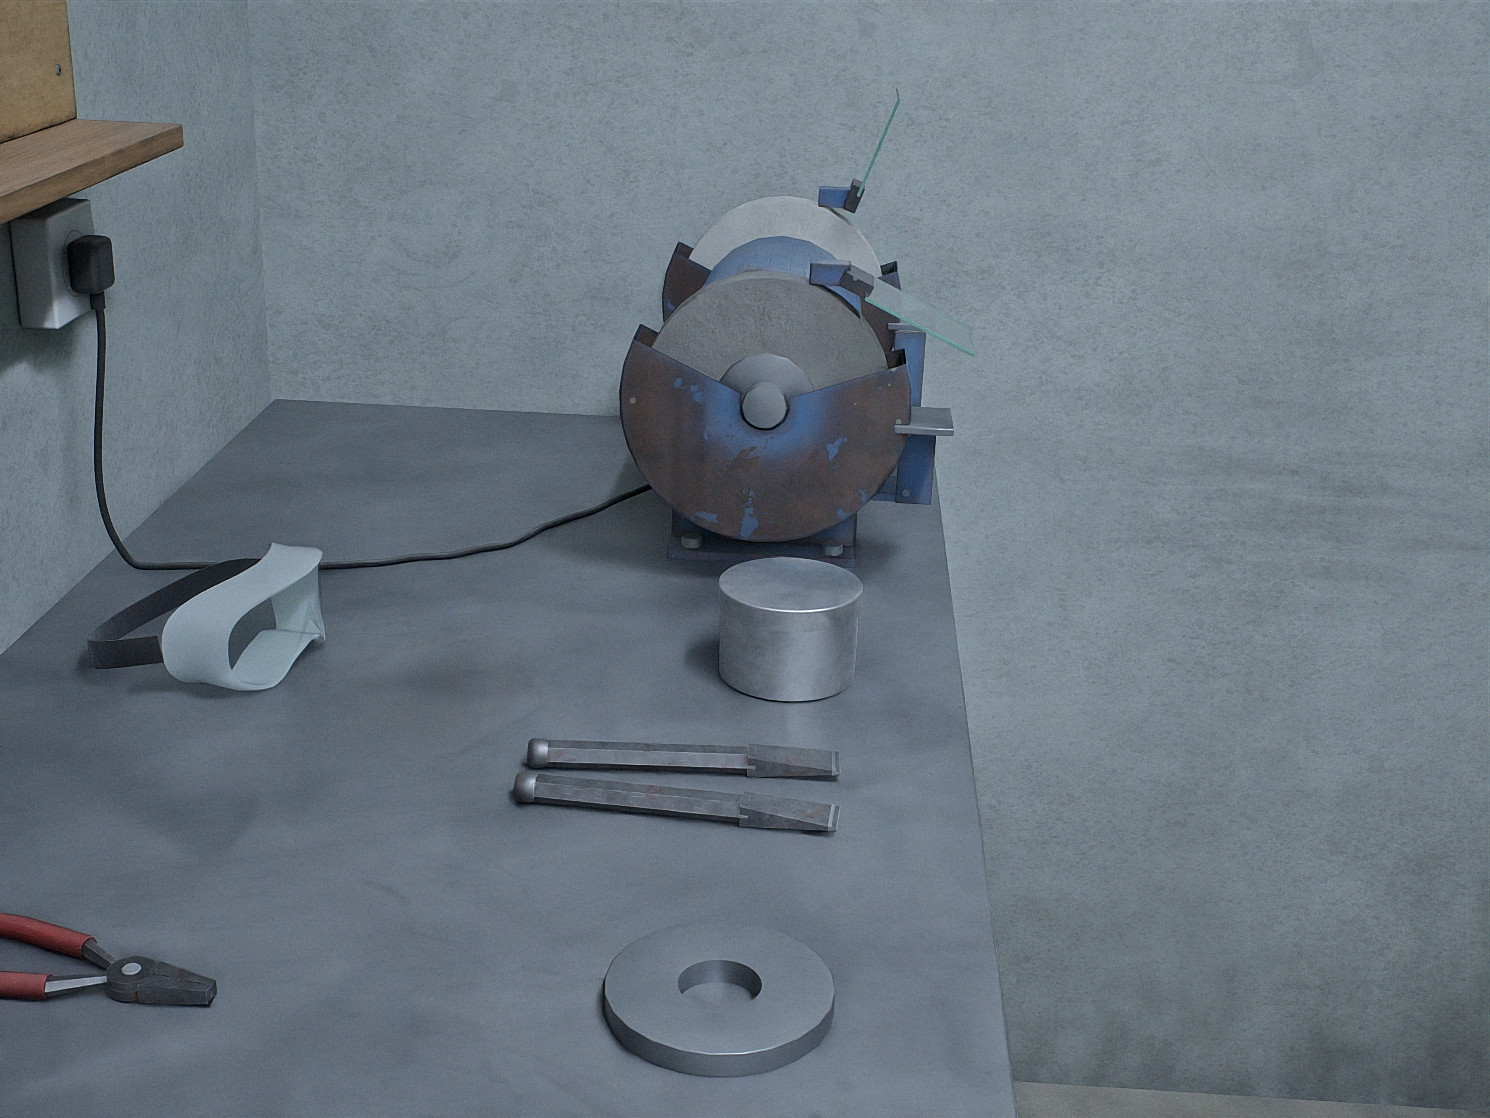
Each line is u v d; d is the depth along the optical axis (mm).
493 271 1941
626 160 1892
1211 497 1989
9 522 1377
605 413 1991
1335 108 1835
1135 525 2005
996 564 2030
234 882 1050
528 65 1863
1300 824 2126
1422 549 1997
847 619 1293
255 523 1596
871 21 1829
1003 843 2156
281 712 1255
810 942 1014
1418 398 1937
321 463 1755
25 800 1129
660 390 1443
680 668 1346
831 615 1280
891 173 1882
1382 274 1892
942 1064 916
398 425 1878
